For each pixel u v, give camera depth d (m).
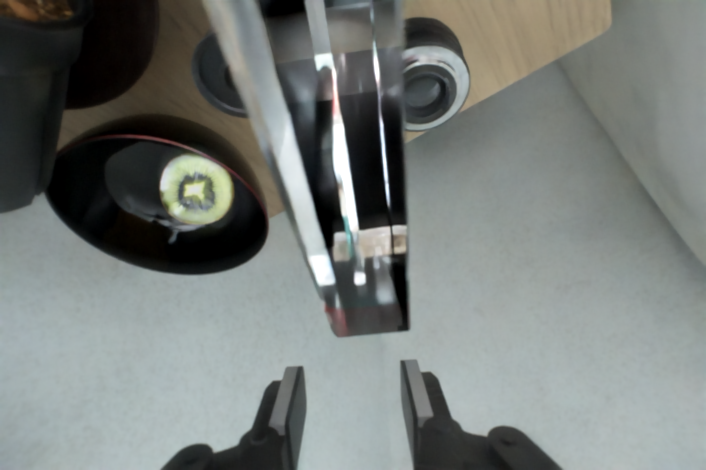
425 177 0.994
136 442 0.357
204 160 0.305
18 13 0.176
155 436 0.372
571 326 0.631
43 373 0.323
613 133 0.698
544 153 0.826
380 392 0.741
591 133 0.786
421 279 0.843
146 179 0.335
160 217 0.356
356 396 0.671
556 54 0.288
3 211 0.217
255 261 0.586
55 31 0.166
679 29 0.363
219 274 0.518
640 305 0.591
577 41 0.281
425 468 0.100
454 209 0.888
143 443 0.362
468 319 0.737
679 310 0.563
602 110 0.702
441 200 0.924
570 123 0.826
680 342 0.545
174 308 0.442
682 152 0.451
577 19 0.270
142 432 0.364
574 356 0.607
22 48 0.165
